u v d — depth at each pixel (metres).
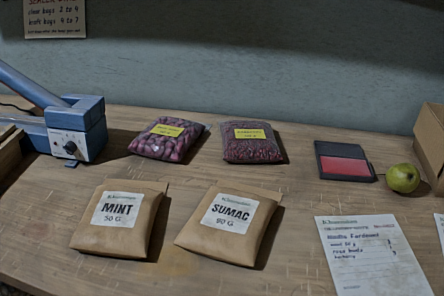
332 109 0.886
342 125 0.904
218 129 0.841
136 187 0.619
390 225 0.578
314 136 0.848
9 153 0.601
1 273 0.400
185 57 0.856
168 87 0.897
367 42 0.799
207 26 0.817
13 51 0.878
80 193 0.589
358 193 0.659
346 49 0.813
